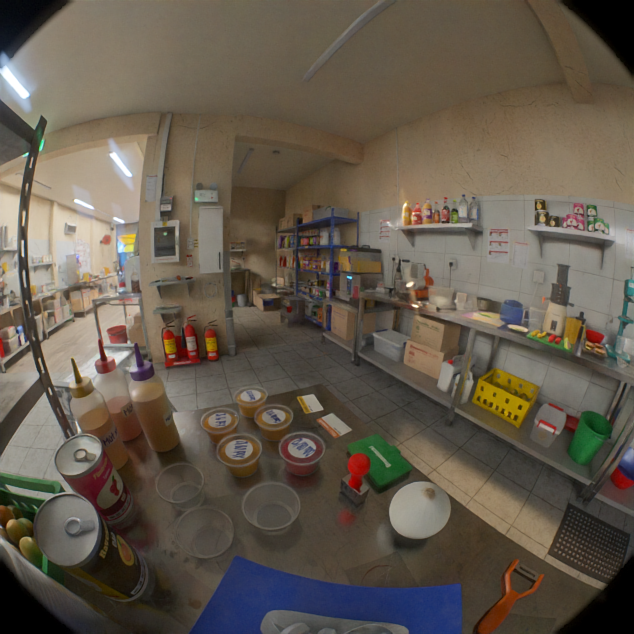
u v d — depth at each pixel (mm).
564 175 869
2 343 1232
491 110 1196
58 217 3089
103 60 523
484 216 1611
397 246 2614
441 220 1933
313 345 3063
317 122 2291
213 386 1978
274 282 5979
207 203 2200
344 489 294
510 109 1035
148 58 766
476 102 1283
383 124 2208
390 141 2379
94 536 85
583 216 796
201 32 699
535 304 1316
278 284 5124
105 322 3644
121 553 102
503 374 1484
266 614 91
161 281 2047
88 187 2749
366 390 2016
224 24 679
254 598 107
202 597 115
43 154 958
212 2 439
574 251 960
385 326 2951
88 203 3591
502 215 1457
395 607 94
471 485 922
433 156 1923
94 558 65
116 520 172
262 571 139
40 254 2574
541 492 678
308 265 3851
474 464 1066
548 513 525
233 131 2083
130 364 883
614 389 660
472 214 1617
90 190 2922
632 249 495
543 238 1177
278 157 3406
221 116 1960
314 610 99
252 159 3422
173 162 1894
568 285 1045
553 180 969
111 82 822
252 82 1455
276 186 5140
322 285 3910
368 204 2957
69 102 715
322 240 3302
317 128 2444
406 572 160
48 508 75
